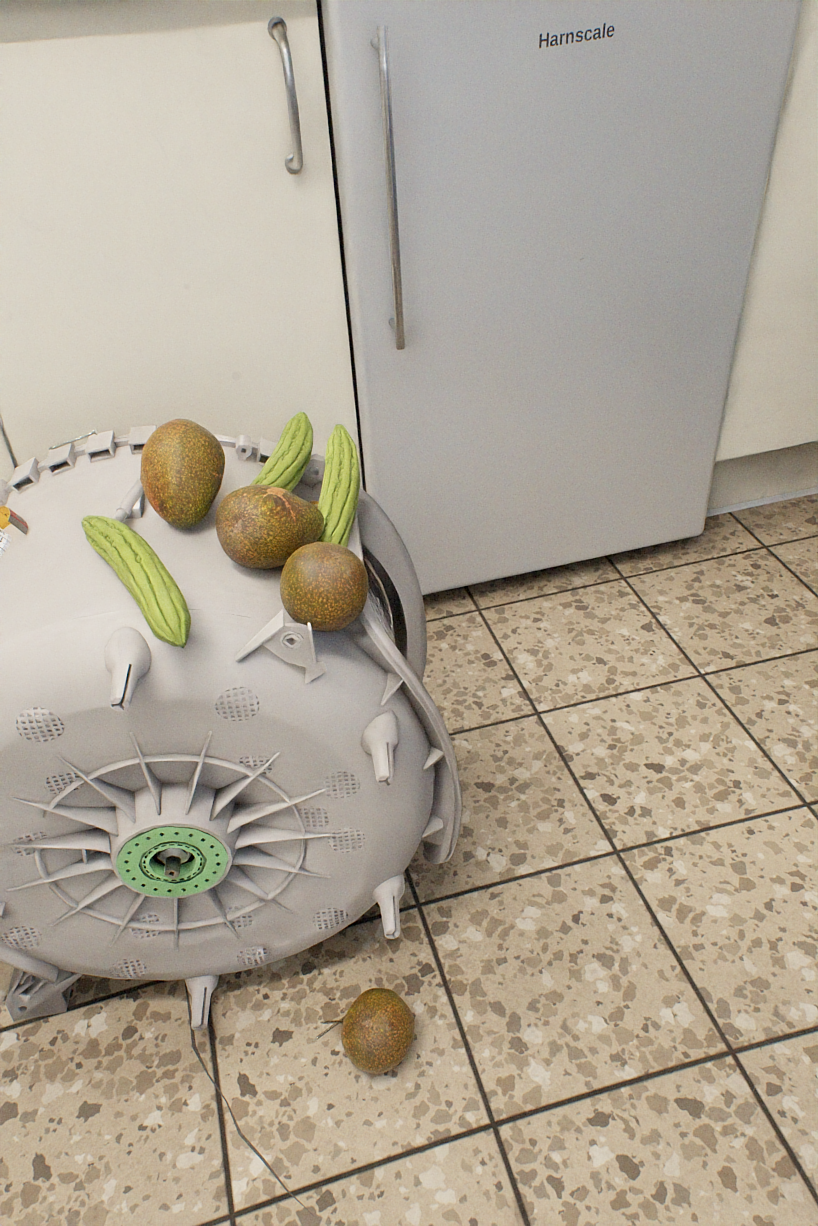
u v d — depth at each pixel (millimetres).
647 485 1578
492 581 1678
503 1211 947
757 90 1264
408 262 1263
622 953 1134
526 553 1593
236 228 1225
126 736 846
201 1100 1038
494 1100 1020
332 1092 1034
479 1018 1084
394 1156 986
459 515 1513
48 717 823
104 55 1094
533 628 1577
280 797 922
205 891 978
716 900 1181
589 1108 1010
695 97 1247
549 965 1126
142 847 910
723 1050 1049
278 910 1014
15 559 917
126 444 1016
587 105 1216
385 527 1085
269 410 1372
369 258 1247
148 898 998
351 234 1229
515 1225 939
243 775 901
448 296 1304
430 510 1493
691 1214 940
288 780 903
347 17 1097
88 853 938
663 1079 1029
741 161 1310
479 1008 1092
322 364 1354
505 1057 1051
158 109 1134
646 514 1612
